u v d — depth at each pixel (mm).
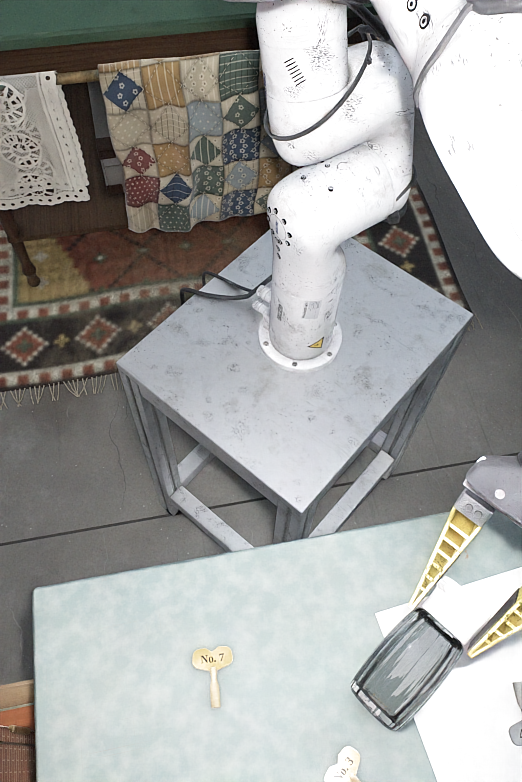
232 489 1546
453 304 1033
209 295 1024
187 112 1270
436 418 1649
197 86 1246
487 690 588
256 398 943
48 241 1906
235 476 1562
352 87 641
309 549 649
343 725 573
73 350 1723
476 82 320
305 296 834
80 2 1235
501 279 1874
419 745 566
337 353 978
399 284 1051
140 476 1558
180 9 1230
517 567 644
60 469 1563
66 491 1536
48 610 615
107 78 1196
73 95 1929
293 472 888
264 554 645
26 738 717
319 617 617
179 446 1598
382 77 661
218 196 1483
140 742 563
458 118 327
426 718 576
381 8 410
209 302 1026
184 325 1004
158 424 1137
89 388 1673
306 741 566
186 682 587
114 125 1281
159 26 1213
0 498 1524
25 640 1372
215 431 916
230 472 1567
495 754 563
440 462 1590
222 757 559
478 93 319
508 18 323
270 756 560
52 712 573
